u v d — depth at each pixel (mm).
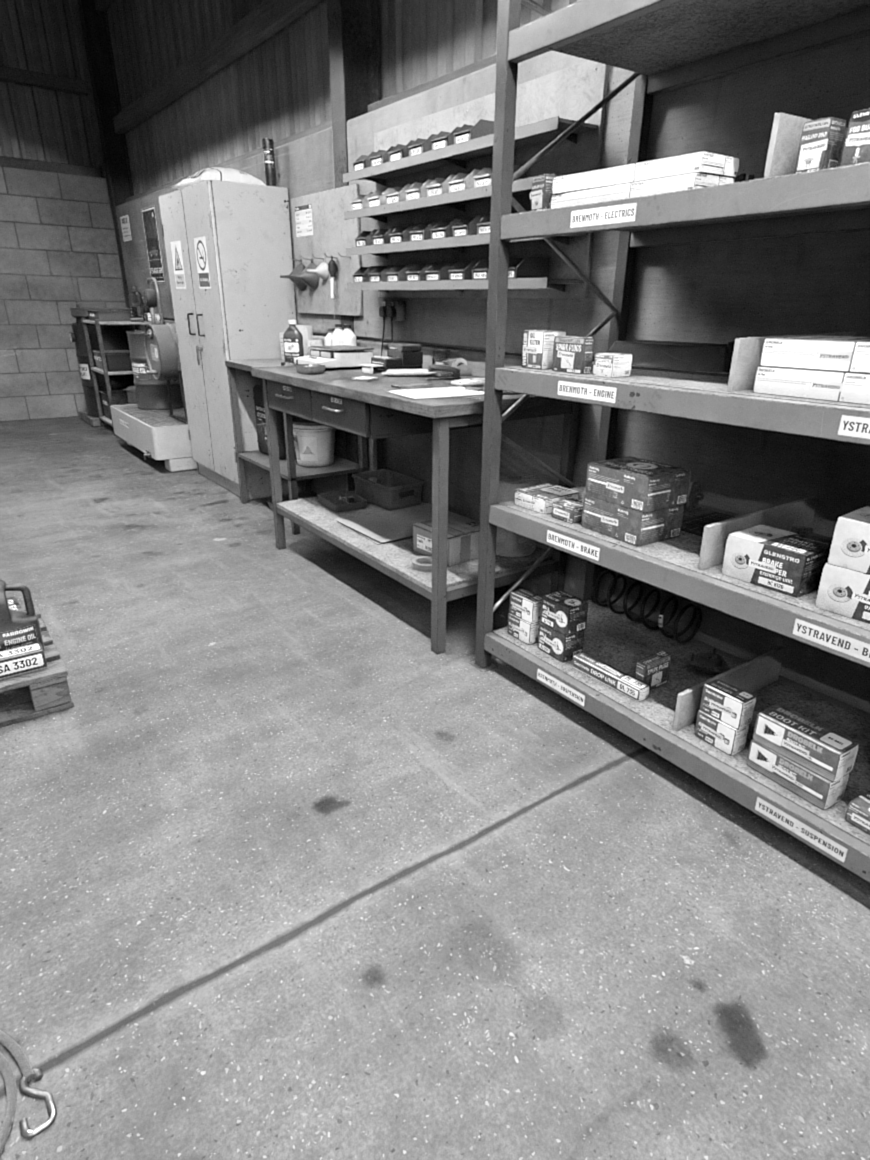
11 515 4145
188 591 3102
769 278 1967
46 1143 1101
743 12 1644
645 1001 1313
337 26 3370
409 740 2066
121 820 1750
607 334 2450
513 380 2033
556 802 1817
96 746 2035
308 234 3964
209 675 2415
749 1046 1241
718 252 2070
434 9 3106
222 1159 1078
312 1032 1254
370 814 1770
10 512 4201
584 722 2161
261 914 1486
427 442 3477
